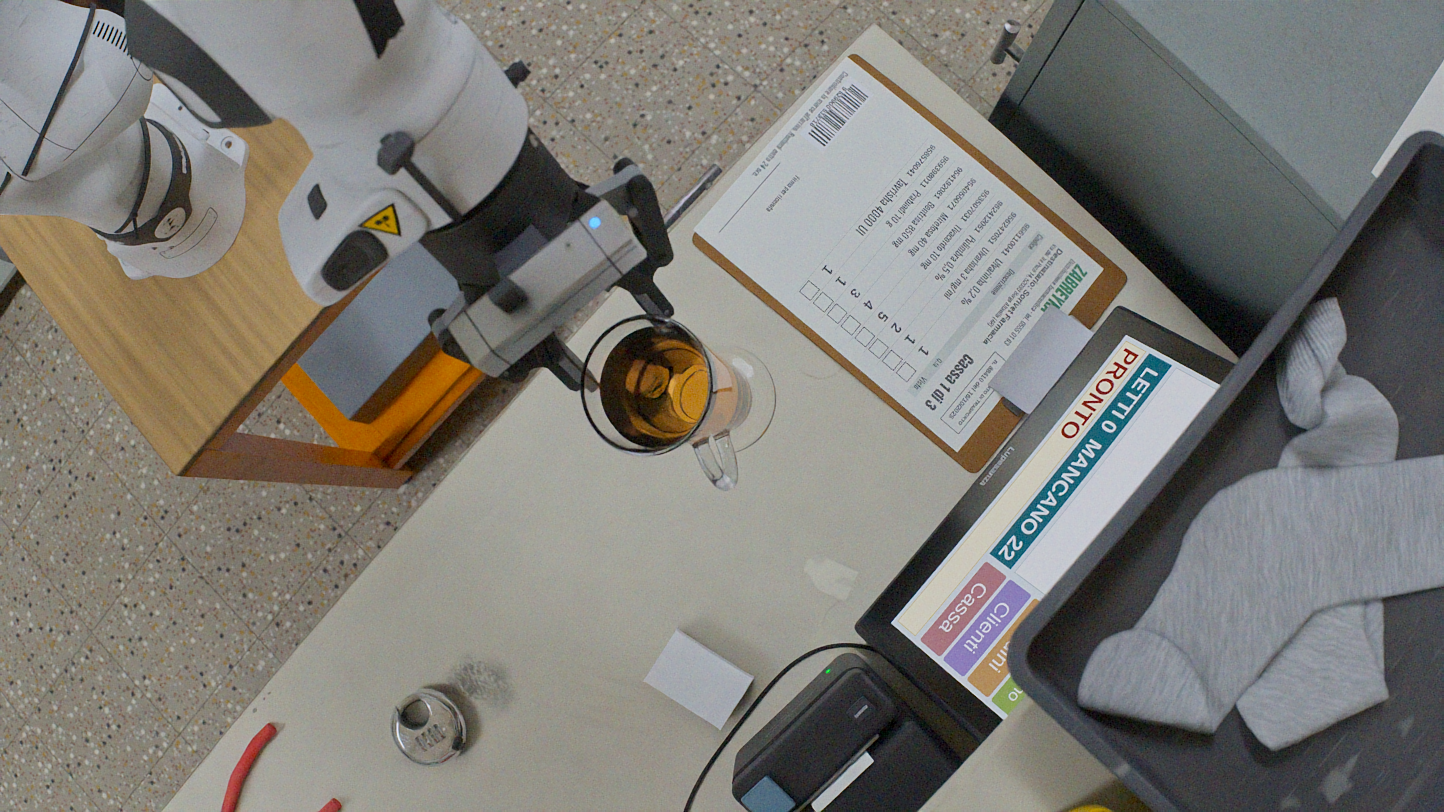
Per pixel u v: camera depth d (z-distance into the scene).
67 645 1.925
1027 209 1.054
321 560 1.935
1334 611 0.525
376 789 1.022
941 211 1.054
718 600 1.033
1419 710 0.525
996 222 1.053
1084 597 0.532
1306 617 0.522
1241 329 1.119
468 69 0.486
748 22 1.999
